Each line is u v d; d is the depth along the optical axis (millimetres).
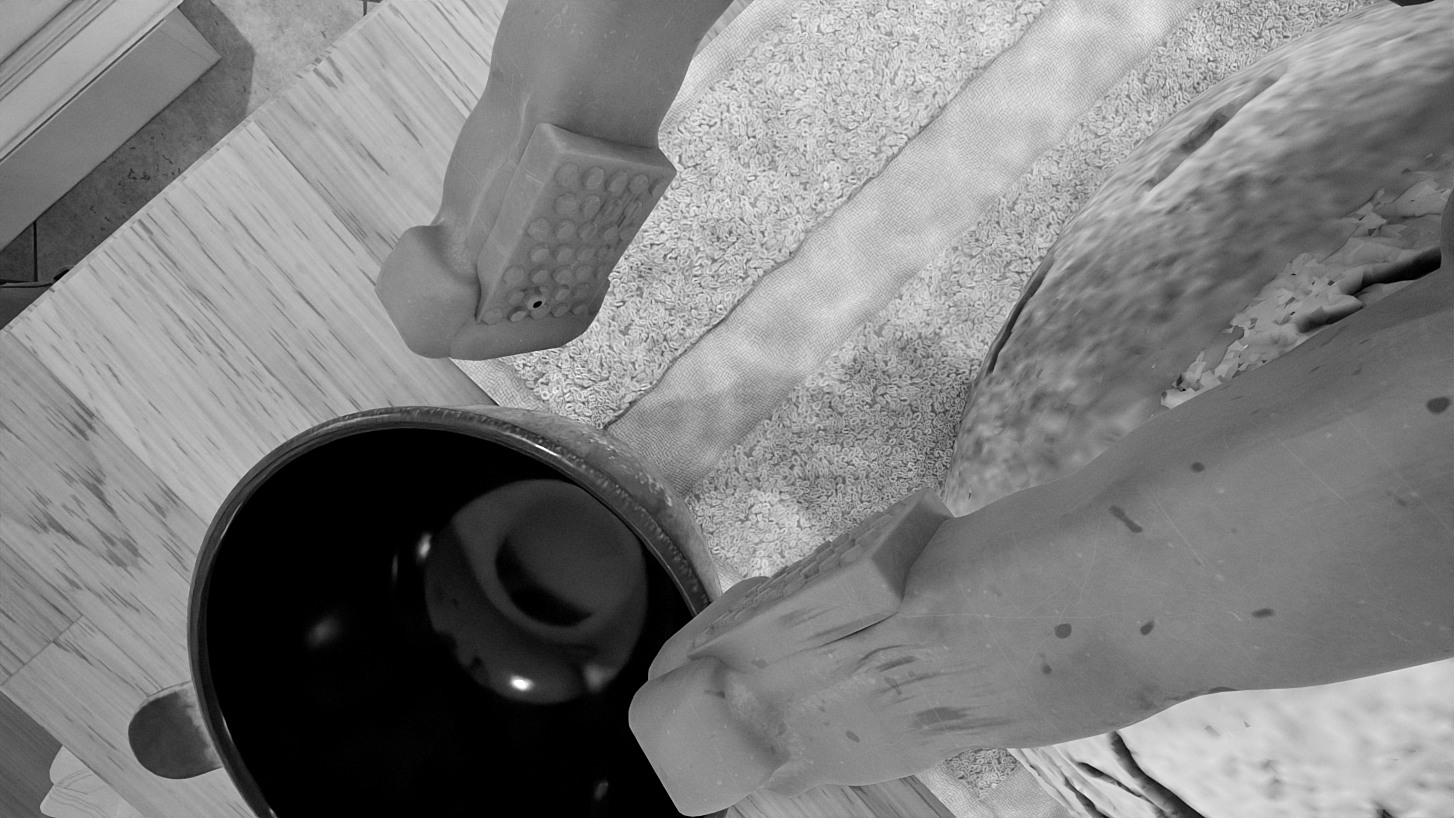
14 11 615
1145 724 97
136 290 148
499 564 155
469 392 156
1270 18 158
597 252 85
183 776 124
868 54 151
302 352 152
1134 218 117
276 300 150
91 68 717
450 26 146
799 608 58
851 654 55
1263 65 120
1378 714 78
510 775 136
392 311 80
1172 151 120
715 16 68
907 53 152
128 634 157
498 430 87
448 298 77
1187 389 93
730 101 150
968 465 131
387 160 149
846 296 157
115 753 160
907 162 155
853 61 151
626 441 157
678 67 71
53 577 154
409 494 140
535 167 68
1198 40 157
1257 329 89
